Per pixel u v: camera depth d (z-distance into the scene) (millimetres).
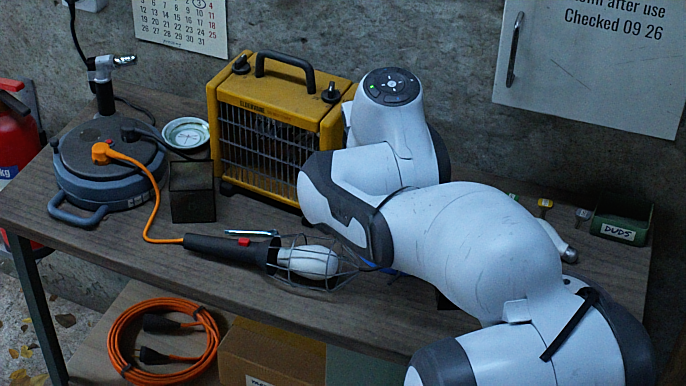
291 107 1409
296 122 1401
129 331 1923
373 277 1386
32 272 1598
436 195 831
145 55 1798
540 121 1530
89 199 1485
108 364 1835
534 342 666
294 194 1483
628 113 1303
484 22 1481
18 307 2324
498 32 1480
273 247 1344
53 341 1705
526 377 644
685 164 1463
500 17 1466
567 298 711
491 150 1597
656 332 1660
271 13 1632
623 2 1225
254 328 1758
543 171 1577
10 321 2276
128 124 1553
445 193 825
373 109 1045
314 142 1449
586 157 1530
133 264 1393
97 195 1474
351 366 1322
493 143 1588
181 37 1732
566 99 1331
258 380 1695
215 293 1347
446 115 1596
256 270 1394
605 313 695
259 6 1634
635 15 1227
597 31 1261
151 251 1421
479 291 705
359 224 884
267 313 1318
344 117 1208
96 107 1765
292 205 1494
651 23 1223
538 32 1297
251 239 1456
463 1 1477
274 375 1667
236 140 1569
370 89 1052
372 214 861
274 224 1490
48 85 1956
